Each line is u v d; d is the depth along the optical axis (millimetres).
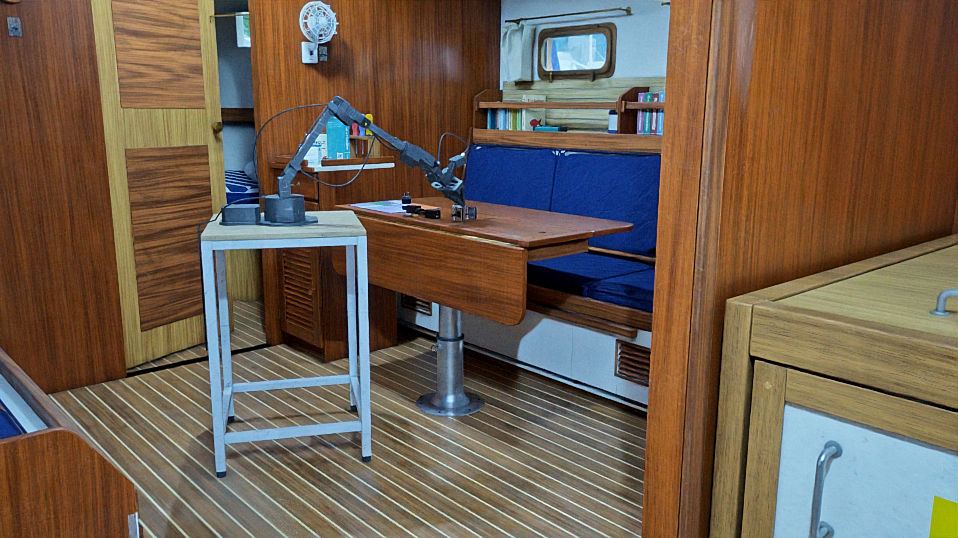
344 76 3688
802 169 1180
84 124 2981
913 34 1366
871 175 1347
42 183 2919
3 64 2782
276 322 3653
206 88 3542
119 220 3197
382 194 3485
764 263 1149
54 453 1359
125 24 3135
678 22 994
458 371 2903
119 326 3183
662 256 1058
